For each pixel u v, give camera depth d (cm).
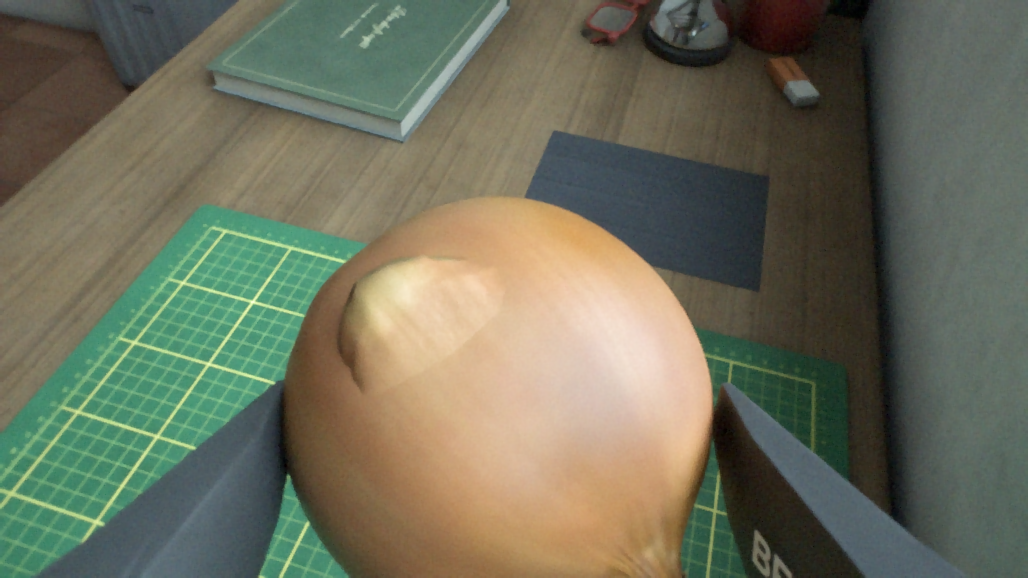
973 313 36.5
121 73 170.1
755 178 54.4
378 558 9.4
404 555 9.1
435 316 9.1
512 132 56.7
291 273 45.4
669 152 56.0
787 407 40.7
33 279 44.4
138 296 43.5
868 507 8.7
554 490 8.8
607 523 9.3
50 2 193.9
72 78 183.6
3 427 37.7
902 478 39.8
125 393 39.1
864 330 45.1
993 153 38.8
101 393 39.0
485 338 9.1
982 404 33.5
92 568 7.5
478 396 8.8
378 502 9.0
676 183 53.5
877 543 8.1
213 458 9.3
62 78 183.4
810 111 60.7
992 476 31.2
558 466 8.8
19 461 36.2
